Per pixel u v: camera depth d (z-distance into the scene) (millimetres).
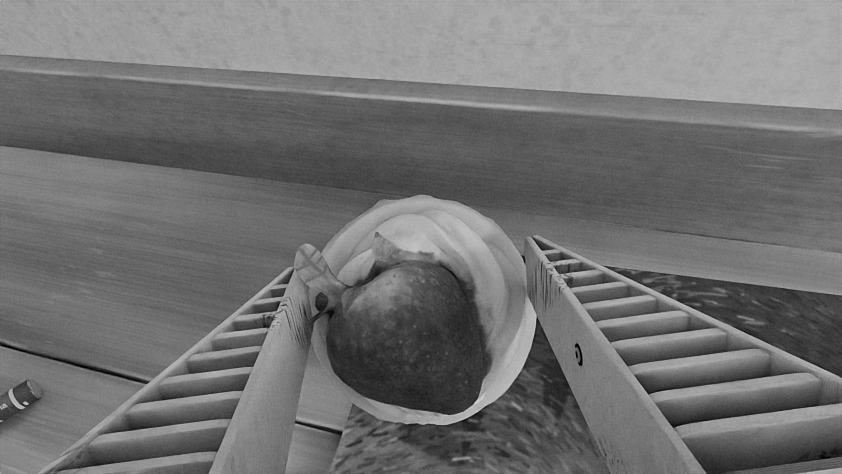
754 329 245
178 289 307
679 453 83
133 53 322
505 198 300
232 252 318
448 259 177
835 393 95
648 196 270
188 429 104
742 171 244
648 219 282
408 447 234
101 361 285
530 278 176
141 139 355
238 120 315
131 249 330
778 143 229
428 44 261
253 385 115
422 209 188
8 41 346
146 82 313
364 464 233
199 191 353
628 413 102
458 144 280
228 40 294
